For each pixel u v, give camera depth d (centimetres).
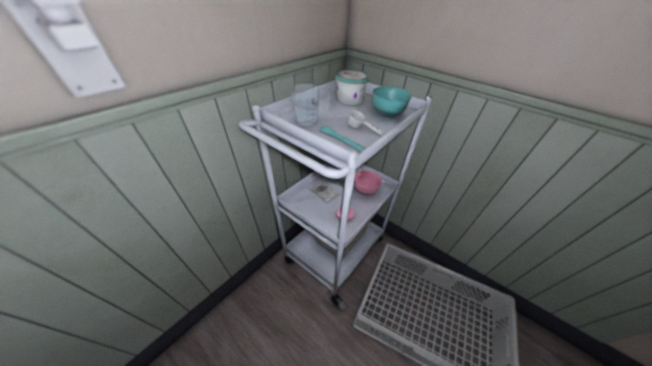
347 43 88.1
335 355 92.8
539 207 78.1
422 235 120.0
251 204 88.4
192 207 68.3
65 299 53.3
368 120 68.3
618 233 68.8
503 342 92.4
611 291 79.0
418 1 67.9
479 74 68.6
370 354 93.8
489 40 63.1
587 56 54.2
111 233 54.3
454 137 82.4
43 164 40.3
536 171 72.8
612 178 62.8
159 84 48.5
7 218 40.0
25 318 49.0
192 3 46.3
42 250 45.8
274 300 106.3
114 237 55.2
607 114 57.4
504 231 90.7
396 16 73.4
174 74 49.7
